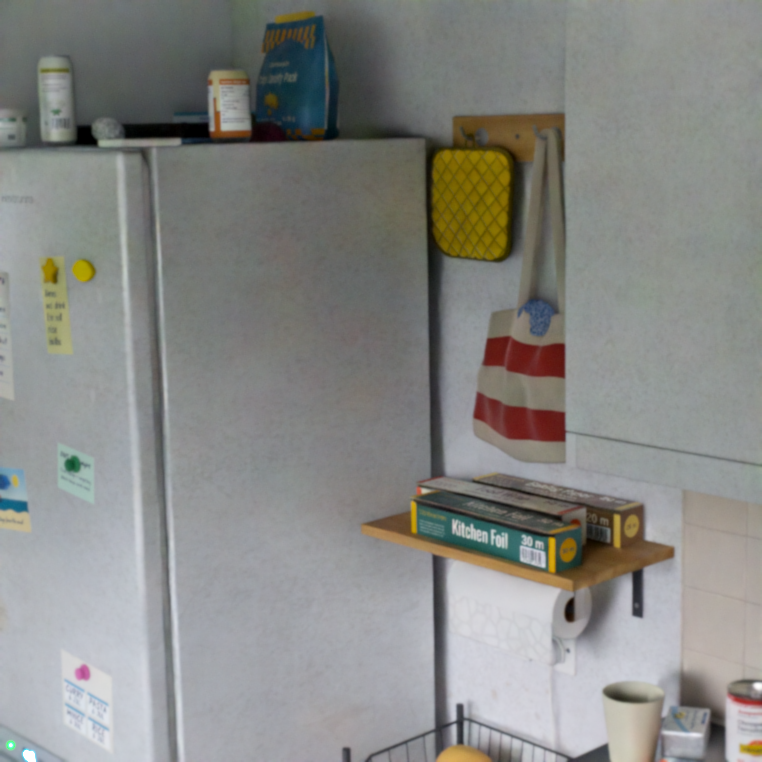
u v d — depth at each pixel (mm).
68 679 2437
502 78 2464
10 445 2481
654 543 2343
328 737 2533
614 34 1878
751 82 1742
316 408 2434
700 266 1828
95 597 2341
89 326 2250
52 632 2458
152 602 2256
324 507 2469
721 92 1774
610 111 1898
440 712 2780
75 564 2374
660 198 1858
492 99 2486
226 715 2377
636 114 1869
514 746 2647
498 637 2382
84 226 2223
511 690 2635
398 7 2621
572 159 1954
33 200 2323
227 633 2360
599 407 1975
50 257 2305
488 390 2500
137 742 2304
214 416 2296
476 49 2498
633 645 2415
